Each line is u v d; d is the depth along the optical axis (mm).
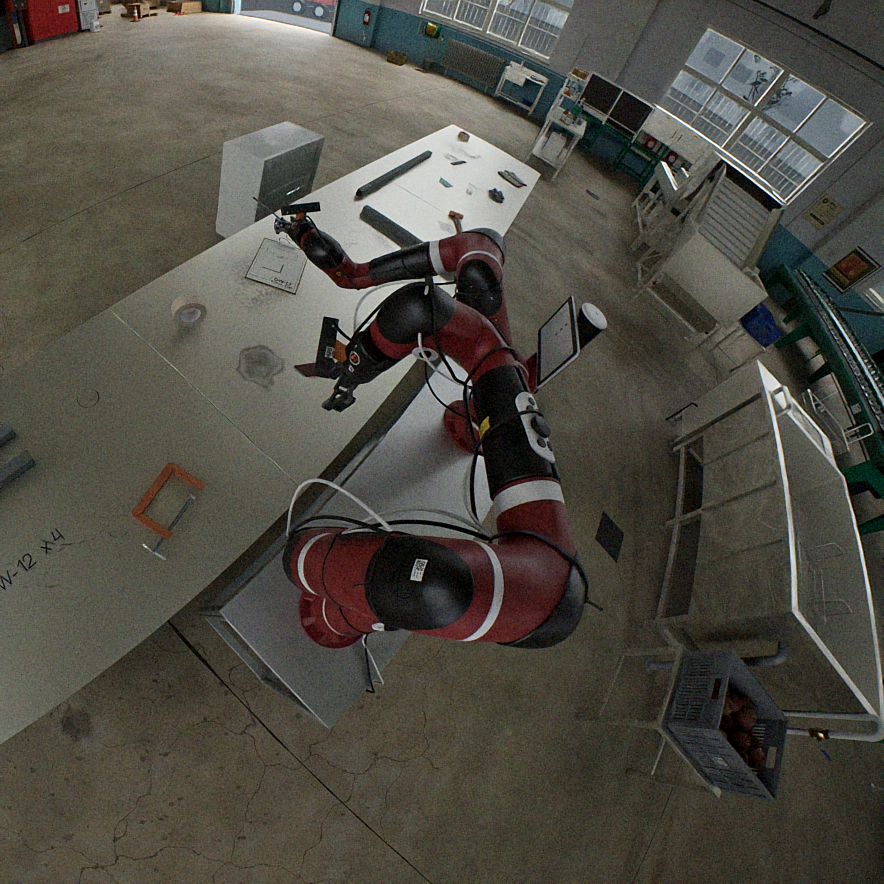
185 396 1271
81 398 1285
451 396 1204
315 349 1346
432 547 313
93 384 1311
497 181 2114
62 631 918
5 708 810
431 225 1760
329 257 970
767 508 707
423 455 1100
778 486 673
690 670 661
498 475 375
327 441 1161
